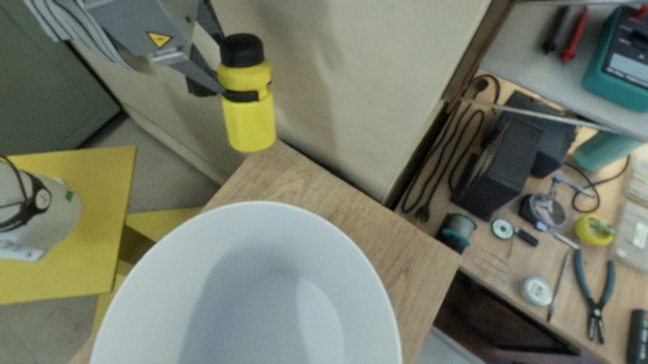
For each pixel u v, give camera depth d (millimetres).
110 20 285
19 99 1305
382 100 444
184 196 1596
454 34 311
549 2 343
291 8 419
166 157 1698
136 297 335
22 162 861
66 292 710
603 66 395
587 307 666
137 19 285
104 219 787
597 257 712
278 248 470
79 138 1604
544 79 423
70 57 1379
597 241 692
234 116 441
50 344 1304
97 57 1274
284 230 409
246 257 483
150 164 1679
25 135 1393
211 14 418
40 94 1361
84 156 868
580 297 675
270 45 508
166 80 959
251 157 689
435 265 584
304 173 670
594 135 763
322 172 671
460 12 292
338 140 600
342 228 616
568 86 418
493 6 377
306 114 601
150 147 1727
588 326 650
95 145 1734
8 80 1241
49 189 733
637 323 633
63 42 1327
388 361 309
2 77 1220
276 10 439
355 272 366
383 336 327
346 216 627
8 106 1285
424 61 355
